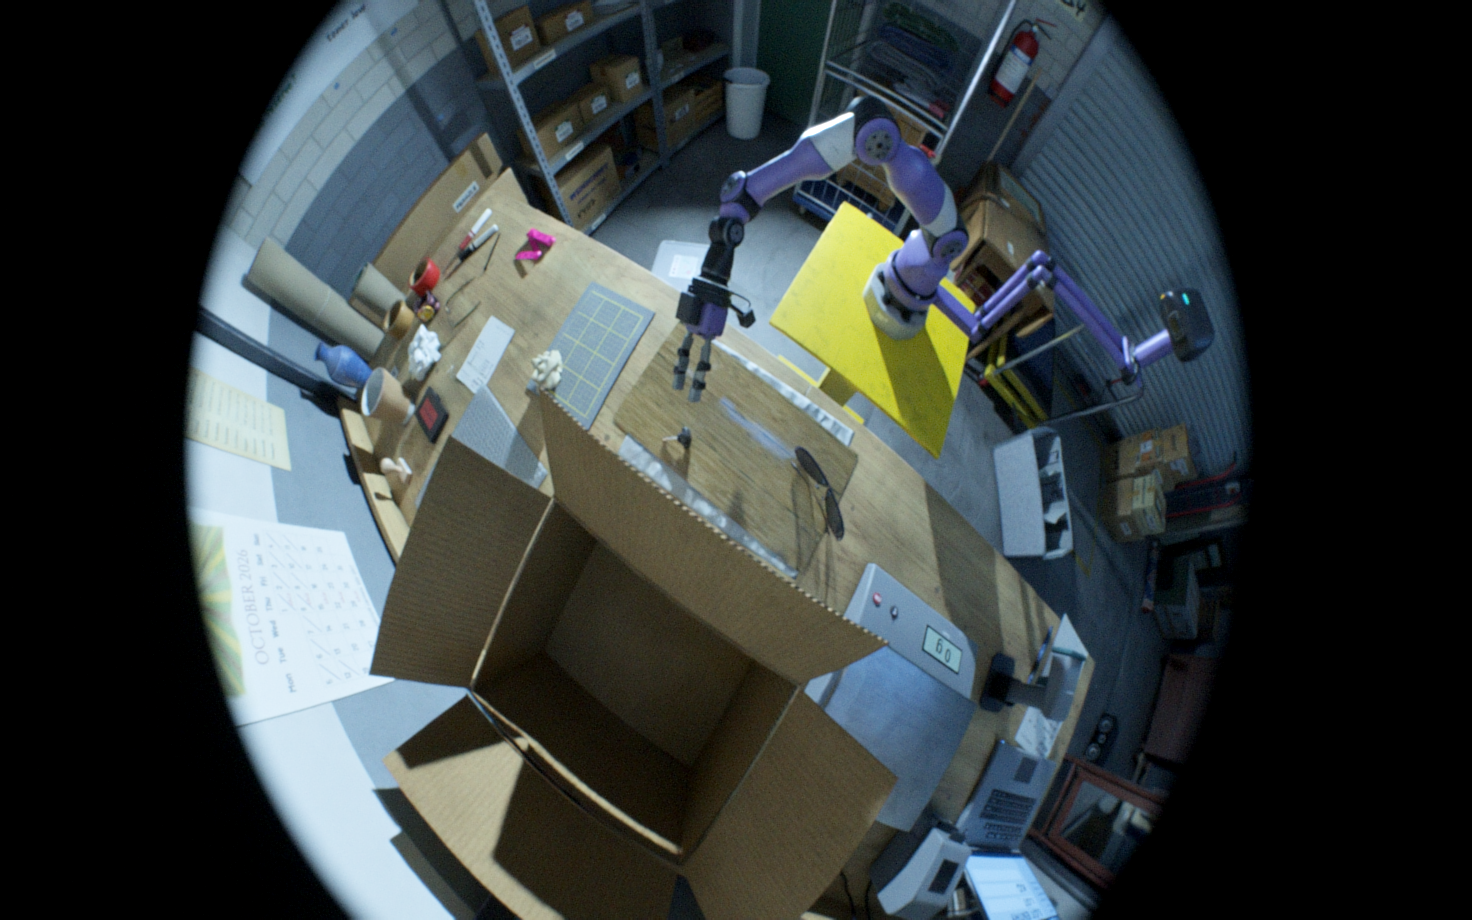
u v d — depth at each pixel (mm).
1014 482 1267
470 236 632
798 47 1482
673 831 267
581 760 294
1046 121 707
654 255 1686
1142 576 1223
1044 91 630
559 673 419
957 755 395
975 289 1306
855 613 425
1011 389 1341
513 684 324
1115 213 680
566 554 389
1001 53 635
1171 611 886
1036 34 456
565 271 602
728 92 1663
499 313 582
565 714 349
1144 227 553
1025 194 1000
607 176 1540
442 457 202
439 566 215
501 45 620
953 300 499
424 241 945
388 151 610
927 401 546
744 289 1635
